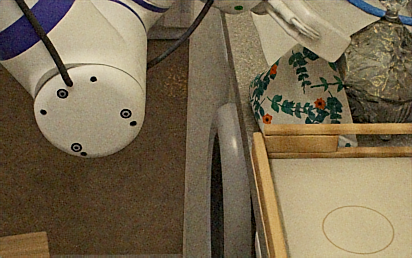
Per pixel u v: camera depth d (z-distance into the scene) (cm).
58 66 74.1
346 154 105.8
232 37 135.3
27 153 258.3
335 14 142.7
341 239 94.1
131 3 87.7
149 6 88.9
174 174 252.8
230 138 150.0
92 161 256.3
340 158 106.0
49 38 74.4
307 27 90.7
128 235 230.9
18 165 253.4
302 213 97.5
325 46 94.0
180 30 314.8
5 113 274.8
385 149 106.3
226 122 153.9
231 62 132.2
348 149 106.1
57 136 78.7
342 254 92.2
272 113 112.6
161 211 239.4
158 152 261.1
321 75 108.6
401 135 115.5
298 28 90.9
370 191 101.0
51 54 73.6
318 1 146.4
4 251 112.3
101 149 79.7
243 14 141.6
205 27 177.1
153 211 239.2
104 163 255.8
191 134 192.1
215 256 179.3
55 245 226.5
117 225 234.0
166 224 235.1
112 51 78.1
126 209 239.5
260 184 98.0
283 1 94.6
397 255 92.2
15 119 272.3
